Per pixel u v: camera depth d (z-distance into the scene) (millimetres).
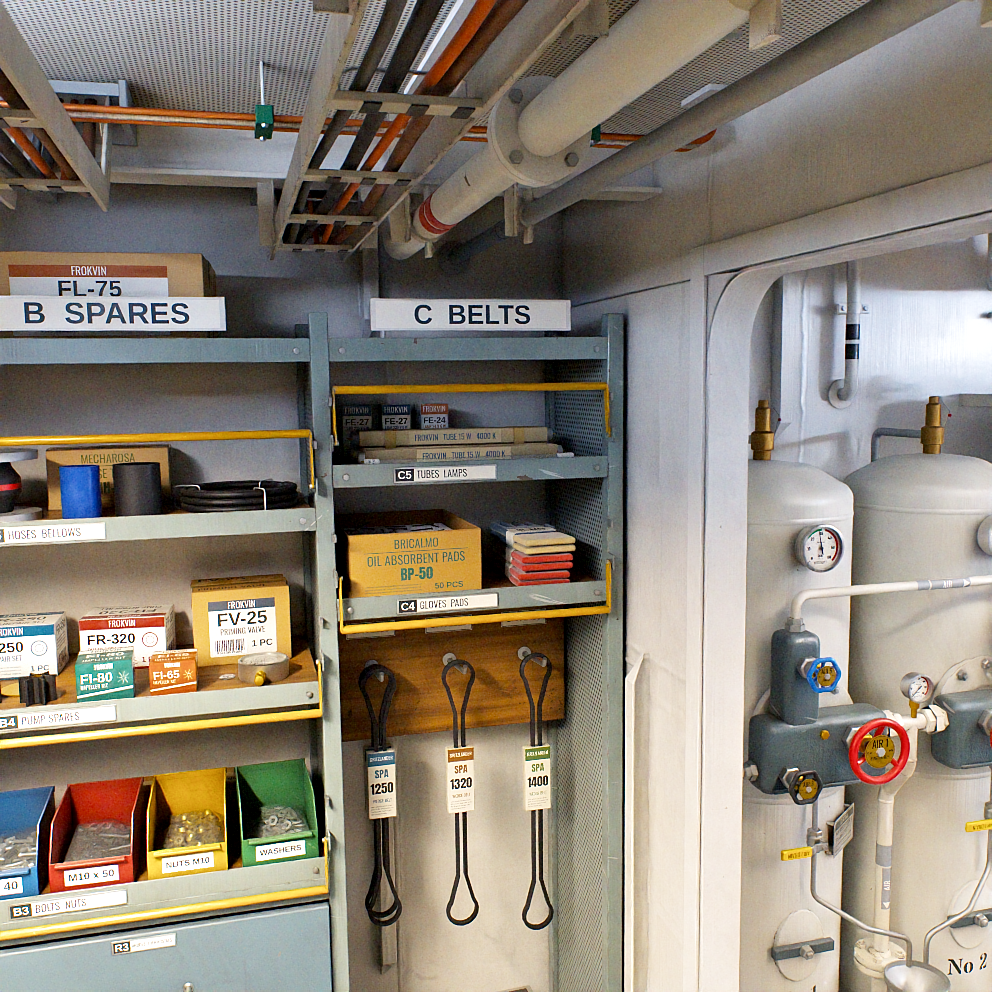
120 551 2177
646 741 1980
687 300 1733
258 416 2221
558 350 1949
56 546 2142
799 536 2047
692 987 1818
